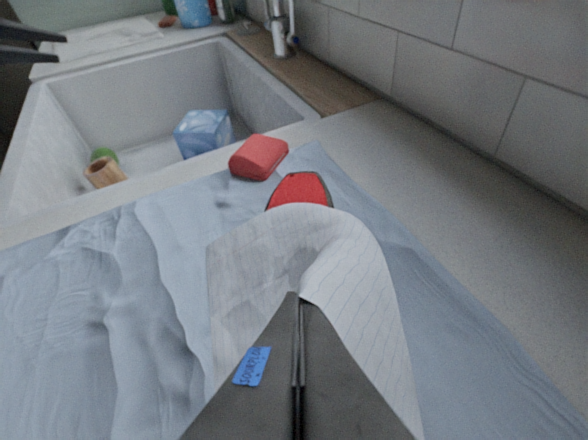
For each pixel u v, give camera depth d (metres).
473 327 0.258
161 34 0.944
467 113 0.403
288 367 0.086
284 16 0.676
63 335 0.287
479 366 0.237
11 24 0.377
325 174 0.414
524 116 0.340
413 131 0.471
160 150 0.958
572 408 0.214
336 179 0.404
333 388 0.077
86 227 0.384
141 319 0.291
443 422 0.216
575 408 0.216
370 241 0.216
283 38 0.679
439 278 0.292
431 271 0.298
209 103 1.002
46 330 0.292
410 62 0.458
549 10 0.285
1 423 0.240
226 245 0.330
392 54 0.485
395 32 0.462
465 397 0.225
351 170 0.419
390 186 0.390
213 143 0.796
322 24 0.629
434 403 0.224
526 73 0.322
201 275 0.320
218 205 0.391
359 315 0.148
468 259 0.307
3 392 0.256
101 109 0.879
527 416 0.213
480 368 0.236
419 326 0.263
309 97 0.580
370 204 0.367
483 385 0.229
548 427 0.208
